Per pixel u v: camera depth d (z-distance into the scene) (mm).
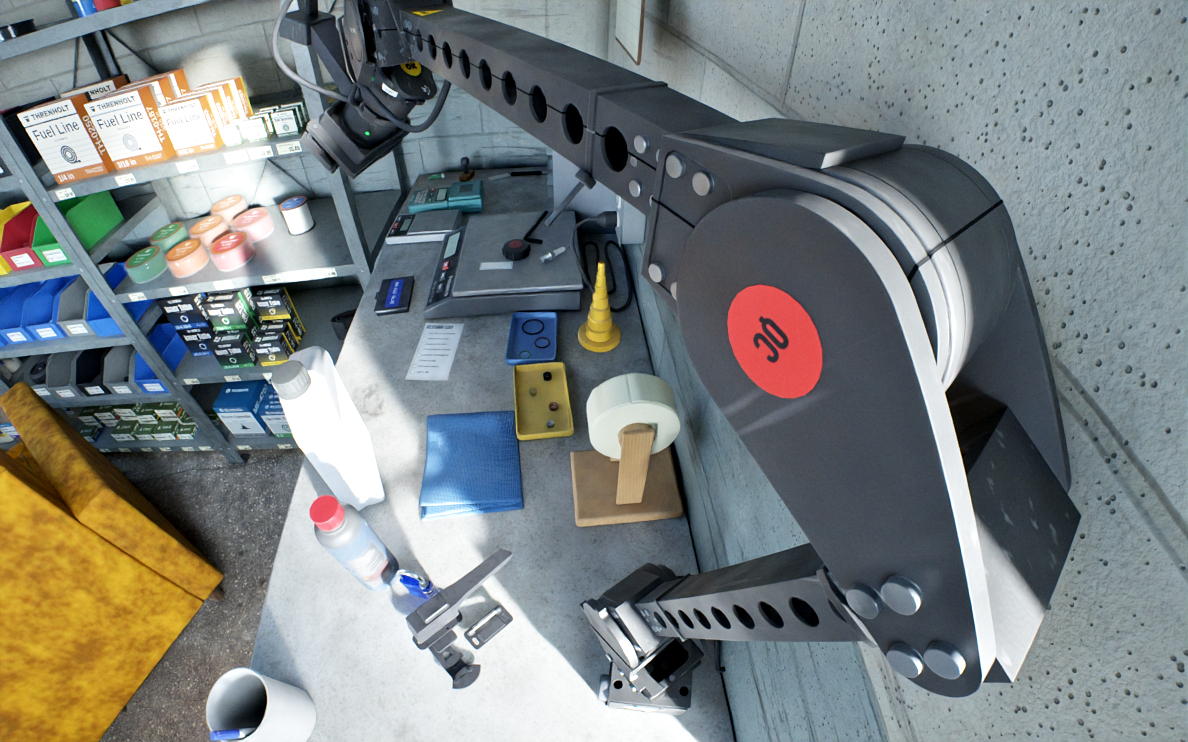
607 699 448
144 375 1317
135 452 1602
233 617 1234
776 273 91
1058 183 122
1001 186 146
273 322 1361
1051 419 113
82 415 1461
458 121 1298
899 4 178
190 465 1597
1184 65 75
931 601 88
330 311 1531
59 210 830
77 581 780
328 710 444
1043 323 135
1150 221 93
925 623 91
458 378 814
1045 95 119
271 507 1523
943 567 82
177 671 1082
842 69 234
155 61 954
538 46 194
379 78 360
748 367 110
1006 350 119
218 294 1241
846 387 88
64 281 1186
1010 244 100
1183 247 85
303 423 484
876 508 93
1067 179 118
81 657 792
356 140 419
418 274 1020
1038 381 114
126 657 917
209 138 833
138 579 944
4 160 684
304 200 1189
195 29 932
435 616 479
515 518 643
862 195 81
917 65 177
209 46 975
